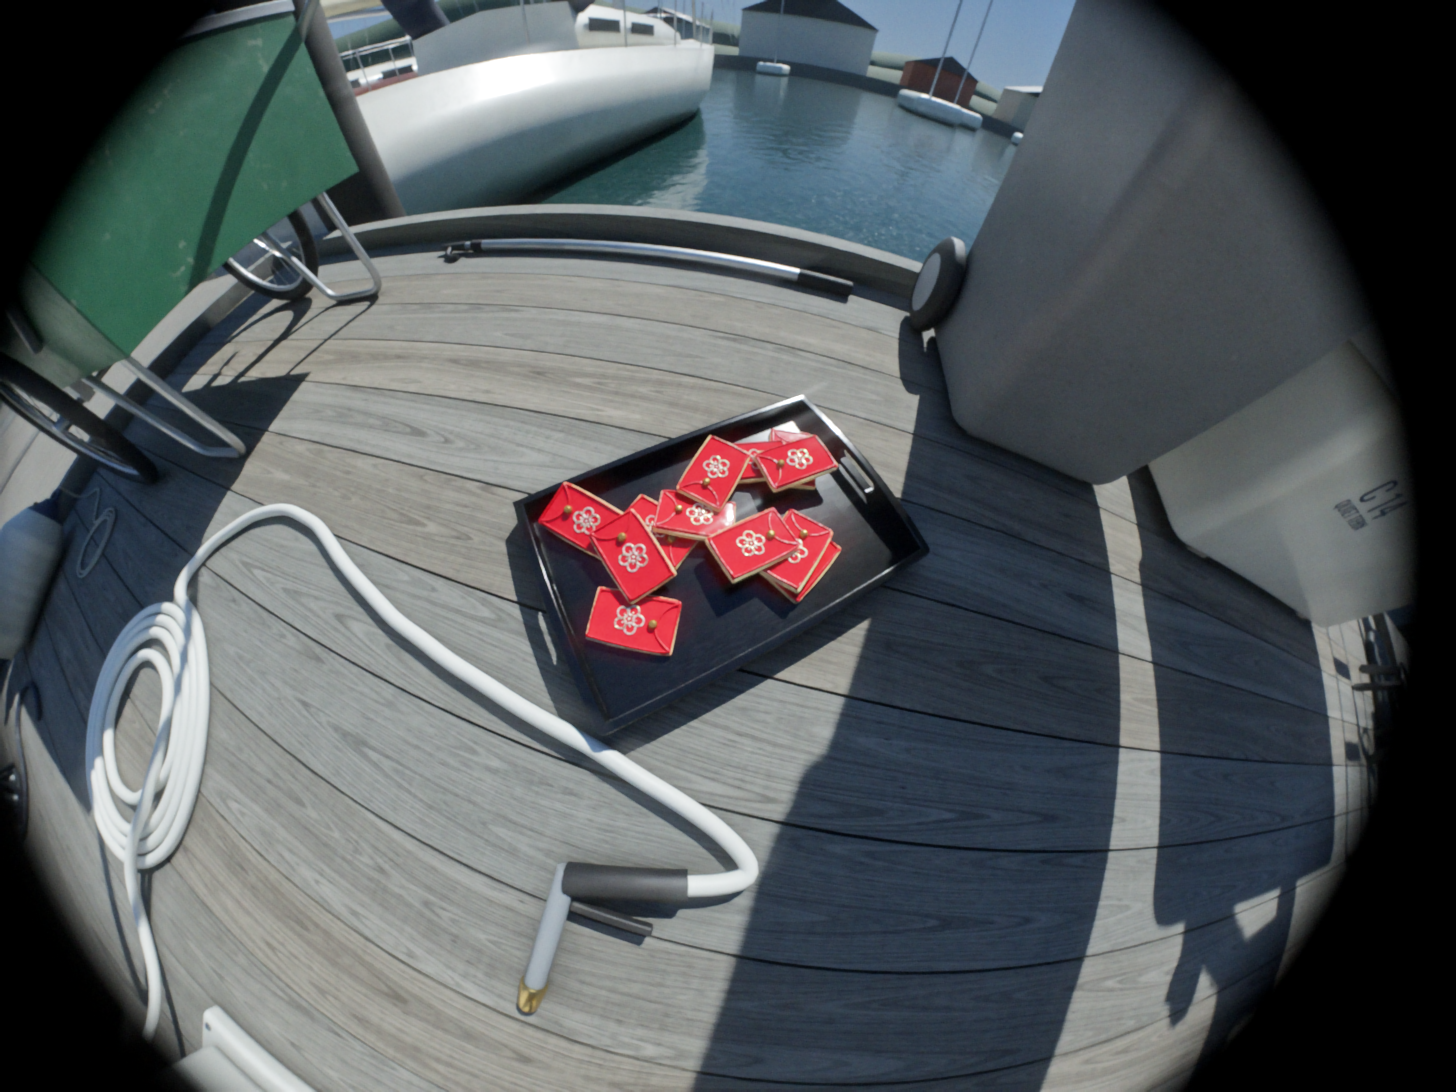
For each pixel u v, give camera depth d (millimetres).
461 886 280
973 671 387
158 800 246
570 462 492
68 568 367
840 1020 232
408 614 395
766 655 393
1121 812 301
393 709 349
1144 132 126
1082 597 430
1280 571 350
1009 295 386
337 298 708
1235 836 248
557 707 363
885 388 583
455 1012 219
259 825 270
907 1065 199
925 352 643
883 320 682
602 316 642
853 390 575
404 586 410
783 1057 215
